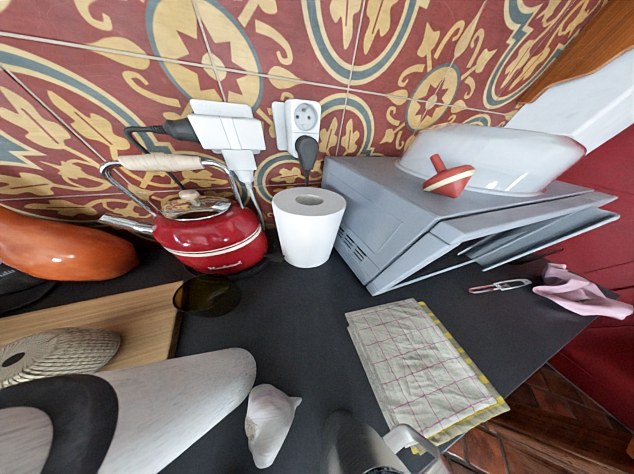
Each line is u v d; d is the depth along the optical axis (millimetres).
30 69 161
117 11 151
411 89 290
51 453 51
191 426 99
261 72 213
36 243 219
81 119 198
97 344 189
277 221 268
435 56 260
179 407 91
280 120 259
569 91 348
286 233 274
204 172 293
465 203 187
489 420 738
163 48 175
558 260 808
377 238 247
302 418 193
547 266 406
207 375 125
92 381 67
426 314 297
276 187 370
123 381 77
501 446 694
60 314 243
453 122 378
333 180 319
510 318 318
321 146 323
